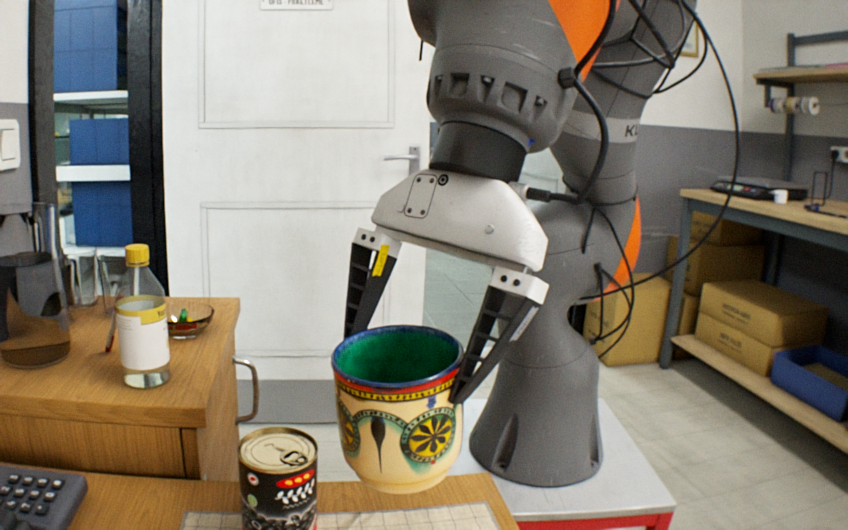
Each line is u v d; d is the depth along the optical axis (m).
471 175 0.341
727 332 2.027
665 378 2.228
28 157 0.895
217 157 1.874
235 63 1.824
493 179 0.329
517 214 0.309
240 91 1.840
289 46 1.818
